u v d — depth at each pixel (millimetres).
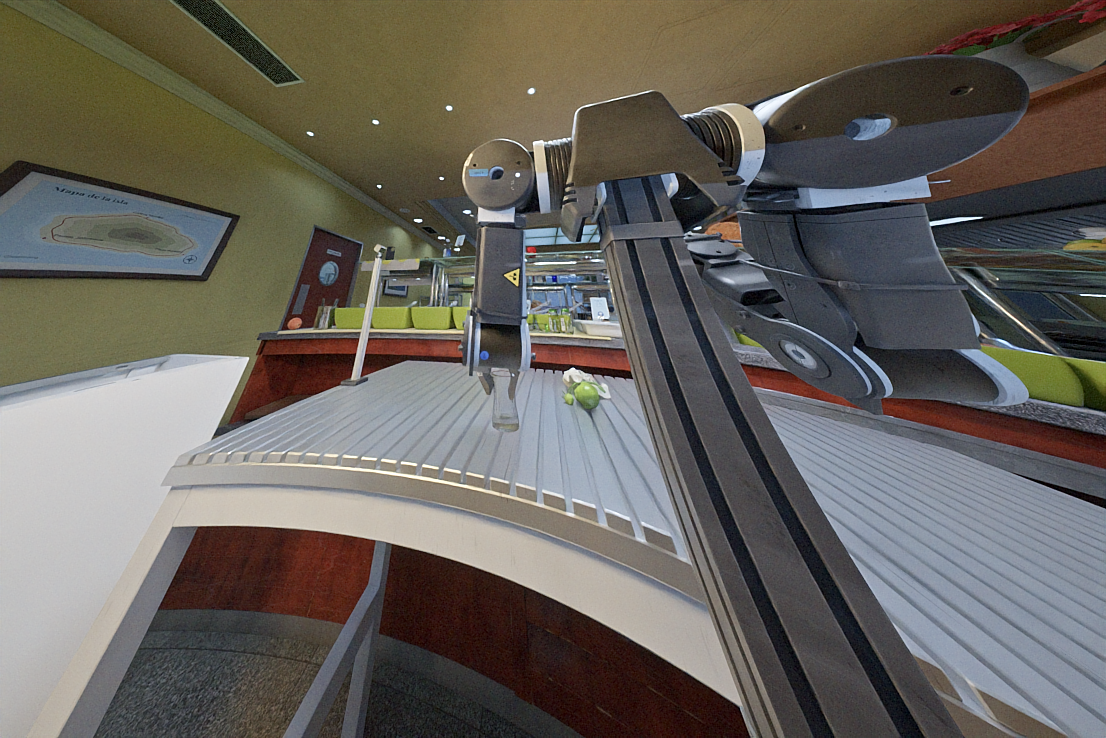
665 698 887
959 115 229
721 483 190
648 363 218
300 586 1160
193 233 2266
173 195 2199
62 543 609
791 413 842
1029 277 1574
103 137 1982
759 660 173
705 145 251
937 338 256
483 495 381
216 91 2388
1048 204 3226
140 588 485
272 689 1034
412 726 935
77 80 1954
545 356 1198
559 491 367
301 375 1783
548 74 2105
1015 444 930
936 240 3876
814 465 558
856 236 253
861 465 606
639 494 381
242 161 2640
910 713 169
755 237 299
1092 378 1010
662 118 274
